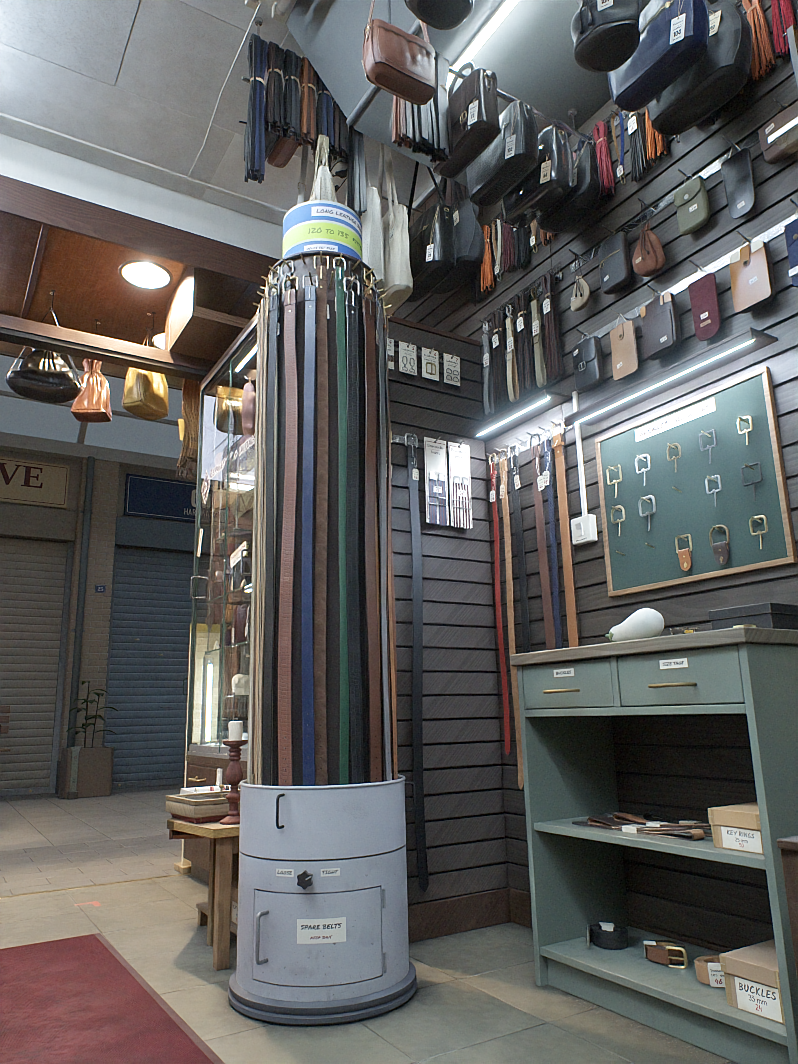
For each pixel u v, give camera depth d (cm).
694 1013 150.3
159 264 346.0
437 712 242.8
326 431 200.6
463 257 280.3
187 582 828.0
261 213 346.6
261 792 179.8
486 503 271.6
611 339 223.9
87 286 362.1
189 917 255.6
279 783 179.9
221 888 205.4
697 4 174.6
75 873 334.6
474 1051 149.4
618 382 224.2
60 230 320.4
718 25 183.1
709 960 162.8
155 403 373.4
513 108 214.3
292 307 207.1
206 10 246.7
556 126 221.1
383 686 192.7
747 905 174.0
